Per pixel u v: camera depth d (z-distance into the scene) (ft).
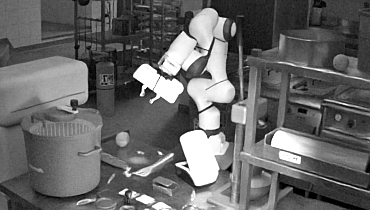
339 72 4.244
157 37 22.258
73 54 21.431
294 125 11.641
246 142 5.019
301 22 17.610
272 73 13.222
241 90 6.193
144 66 6.501
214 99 8.131
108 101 18.232
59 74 8.096
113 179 7.061
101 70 17.834
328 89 11.901
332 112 11.290
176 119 18.374
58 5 26.109
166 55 6.529
